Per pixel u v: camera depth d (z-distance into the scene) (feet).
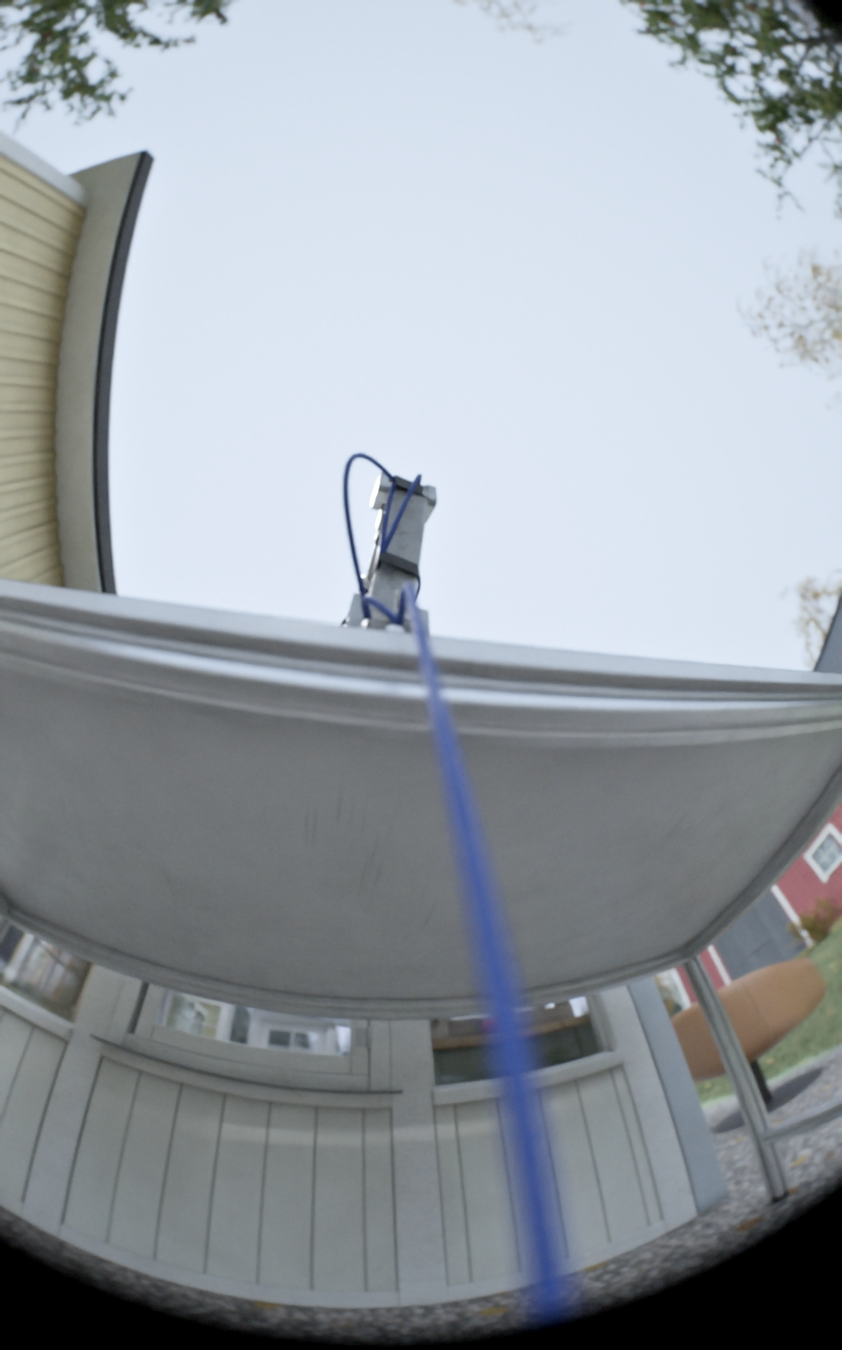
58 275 5.043
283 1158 0.970
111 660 0.771
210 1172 0.729
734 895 1.642
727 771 1.126
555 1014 2.550
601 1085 1.414
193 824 1.115
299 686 0.795
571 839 1.179
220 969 1.612
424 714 0.829
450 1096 1.506
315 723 0.827
